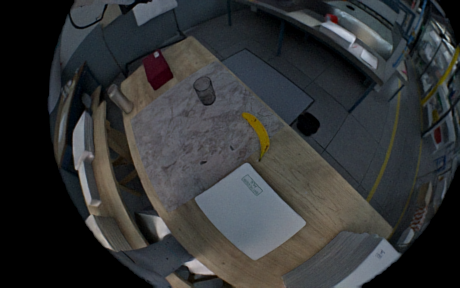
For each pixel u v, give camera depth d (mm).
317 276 104
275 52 1920
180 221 290
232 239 230
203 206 277
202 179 386
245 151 447
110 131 517
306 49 2020
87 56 816
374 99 1572
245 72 1668
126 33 1366
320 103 1486
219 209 278
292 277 146
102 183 255
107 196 230
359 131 1304
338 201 345
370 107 1491
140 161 381
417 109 1536
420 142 1125
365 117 1405
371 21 1455
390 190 853
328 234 274
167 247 190
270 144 464
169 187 352
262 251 210
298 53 1943
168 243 218
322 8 1514
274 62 1800
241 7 2806
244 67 1714
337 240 233
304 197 365
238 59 1793
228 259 225
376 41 1182
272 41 2075
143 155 397
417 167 893
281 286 131
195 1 1983
